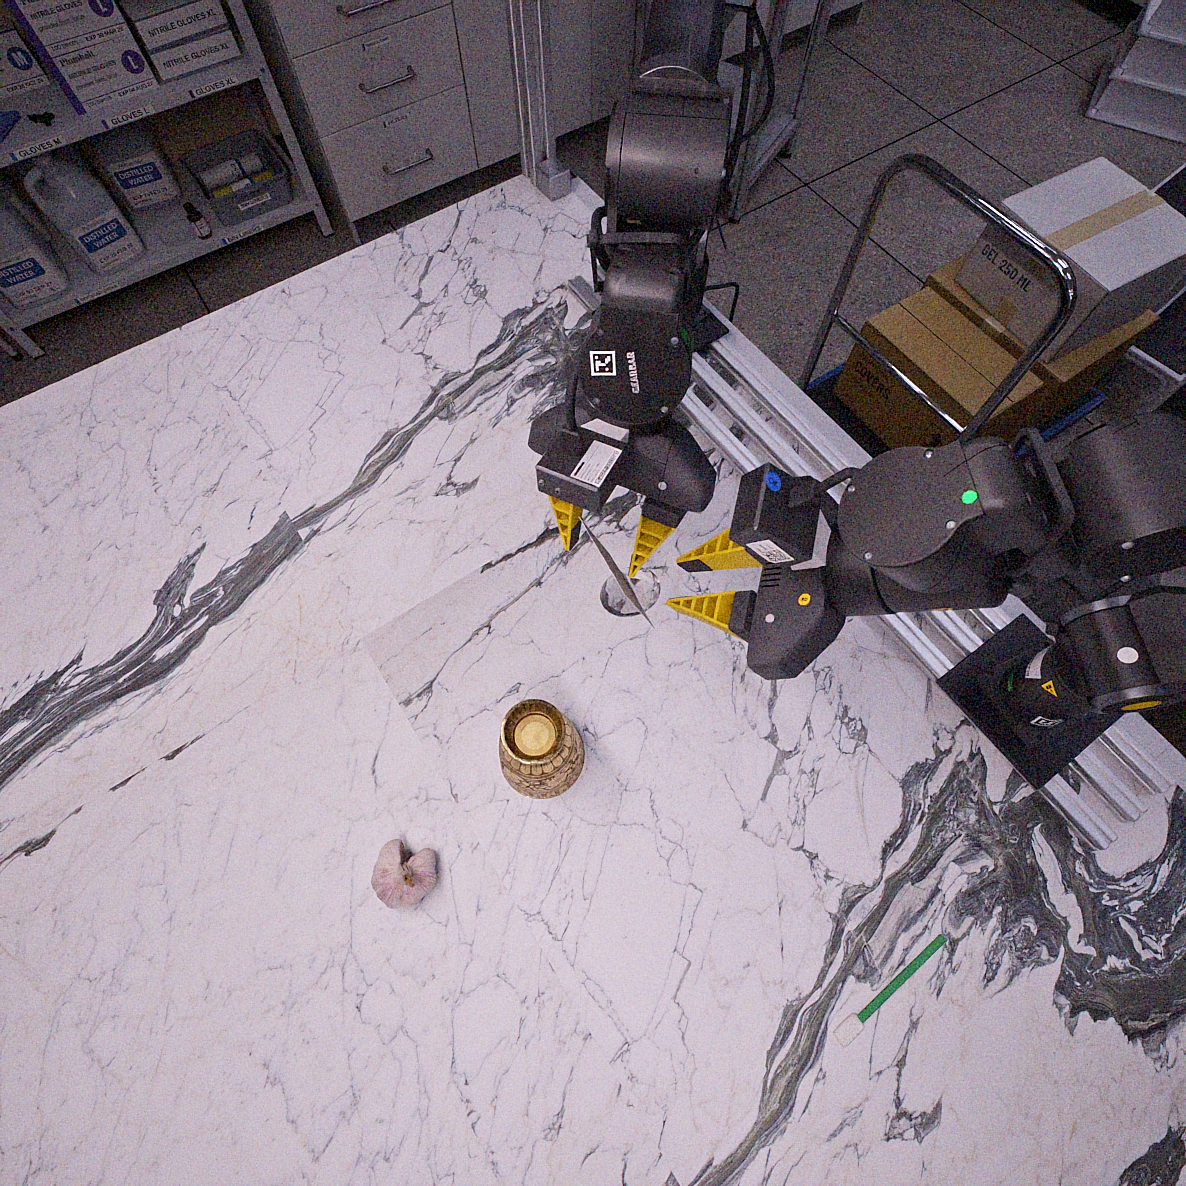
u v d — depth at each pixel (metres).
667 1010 0.571
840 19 2.775
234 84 1.803
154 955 0.589
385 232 2.280
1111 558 0.296
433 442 0.814
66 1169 0.528
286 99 2.019
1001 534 0.293
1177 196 1.667
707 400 0.839
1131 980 0.579
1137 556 0.295
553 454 0.392
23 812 0.639
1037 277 1.407
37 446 0.814
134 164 2.008
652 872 0.615
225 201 2.031
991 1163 0.528
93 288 1.997
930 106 2.555
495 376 0.856
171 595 0.732
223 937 0.595
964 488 0.284
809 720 0.673
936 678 0.682
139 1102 0.546
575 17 2.058
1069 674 0.572
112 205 1.904
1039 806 0.638
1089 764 0.635
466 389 0.848
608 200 0.340
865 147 2.456
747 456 0.780
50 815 0.638
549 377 0.855
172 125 2.192
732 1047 0.560
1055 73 2.639
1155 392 1.777
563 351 0.873
